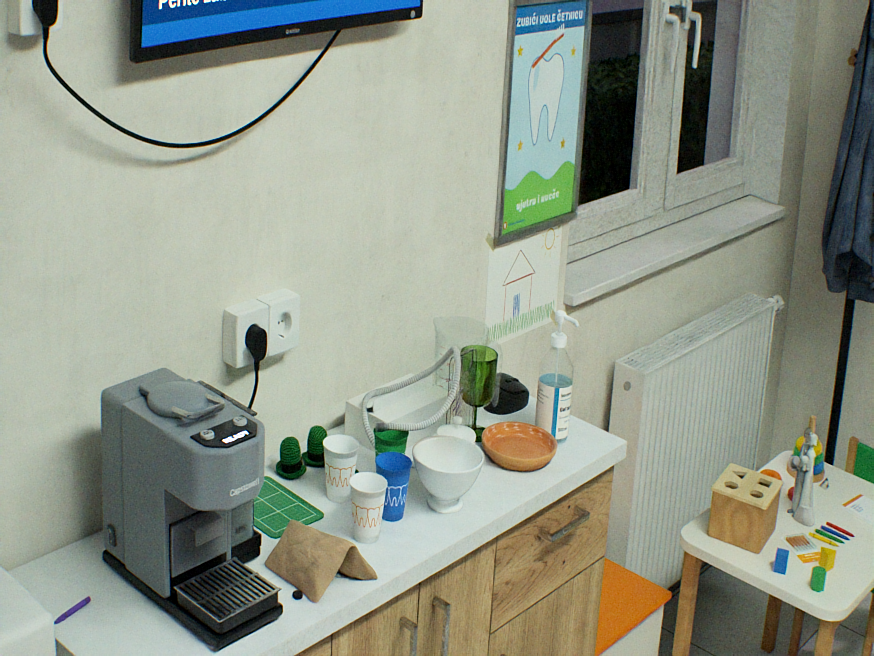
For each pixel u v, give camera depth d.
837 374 4.269
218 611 2.142
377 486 2.496
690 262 3.972
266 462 2.707
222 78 2.437
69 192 2.223
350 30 2.668
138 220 2.356
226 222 2.523
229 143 2.486
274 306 2.610
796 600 3.238
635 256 3.765
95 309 2.322
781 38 4.263
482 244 3.157
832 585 3.288
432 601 2.522
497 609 2.703
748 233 4.243
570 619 2.946
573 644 2.982
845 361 4.250
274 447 2.756
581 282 3.541
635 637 3.452
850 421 4.517
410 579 2.419
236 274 2.572
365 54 2.717
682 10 3.808
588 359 3.631
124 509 2.241
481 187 3.108
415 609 2.485
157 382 2.244
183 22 2.260
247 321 2.562
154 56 2.229
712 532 3.454
